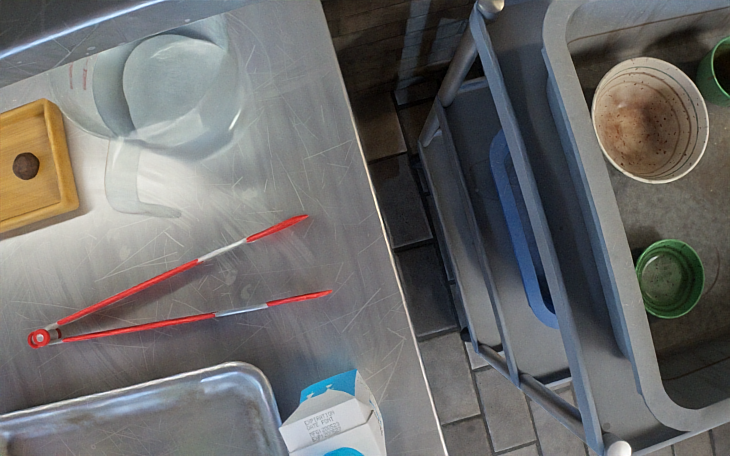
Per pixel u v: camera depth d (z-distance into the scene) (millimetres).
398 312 567
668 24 561
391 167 1462
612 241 469
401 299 567
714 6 541
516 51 610
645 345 464
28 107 552
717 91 552
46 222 575
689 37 602
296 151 576
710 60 546
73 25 156
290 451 428
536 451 1420
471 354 1434
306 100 579
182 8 164
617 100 590
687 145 561
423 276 1446
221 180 575
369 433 427
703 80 568
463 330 1378
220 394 563
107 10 155
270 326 567
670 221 594
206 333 567
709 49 604
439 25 1100
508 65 609
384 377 563
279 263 570
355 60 1175
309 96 579
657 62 546
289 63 581
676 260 586
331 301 568
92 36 163
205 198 575
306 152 576
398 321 566
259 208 573
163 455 560
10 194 571
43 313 570
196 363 566
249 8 585
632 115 593
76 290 571
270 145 577
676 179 539
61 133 569
